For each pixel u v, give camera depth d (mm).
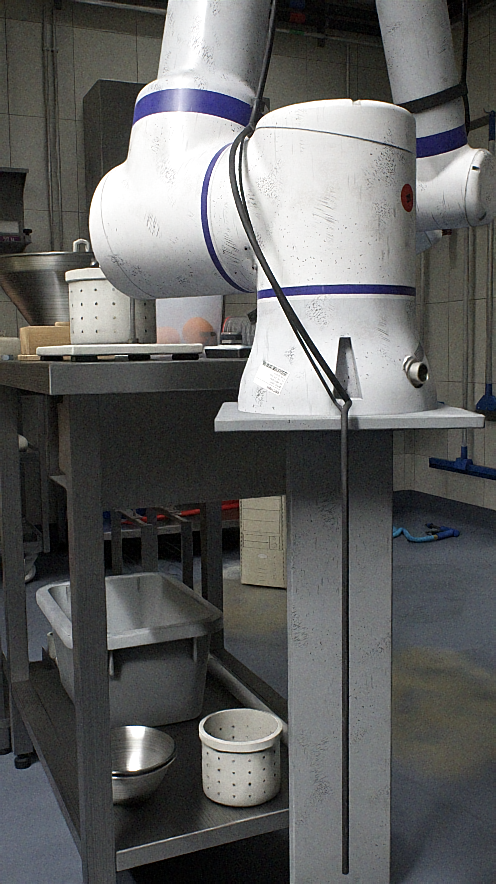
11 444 1753
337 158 763
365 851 865
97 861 1166
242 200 764
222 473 1232
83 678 1134
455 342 4236
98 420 1111
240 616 2867
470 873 1440
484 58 3915
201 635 1544
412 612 2881
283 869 1461
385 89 4373
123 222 911
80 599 1123
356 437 819
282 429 749
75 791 1345
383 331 785
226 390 1222
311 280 781
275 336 806
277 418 749
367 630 840
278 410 788
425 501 4543
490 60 3879
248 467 1248
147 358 1358
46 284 1536
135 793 1278
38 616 2897
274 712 1630
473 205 1103
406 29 1043
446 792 1707
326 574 834
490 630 2684
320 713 849
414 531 4153
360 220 770
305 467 823
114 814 1276
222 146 872
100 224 931
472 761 1834
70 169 3771
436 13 1037
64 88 3728
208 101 890
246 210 757
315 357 734
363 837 863
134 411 1170
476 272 4059
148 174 895
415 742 1928
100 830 1164
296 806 860
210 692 1731
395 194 783
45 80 3674
